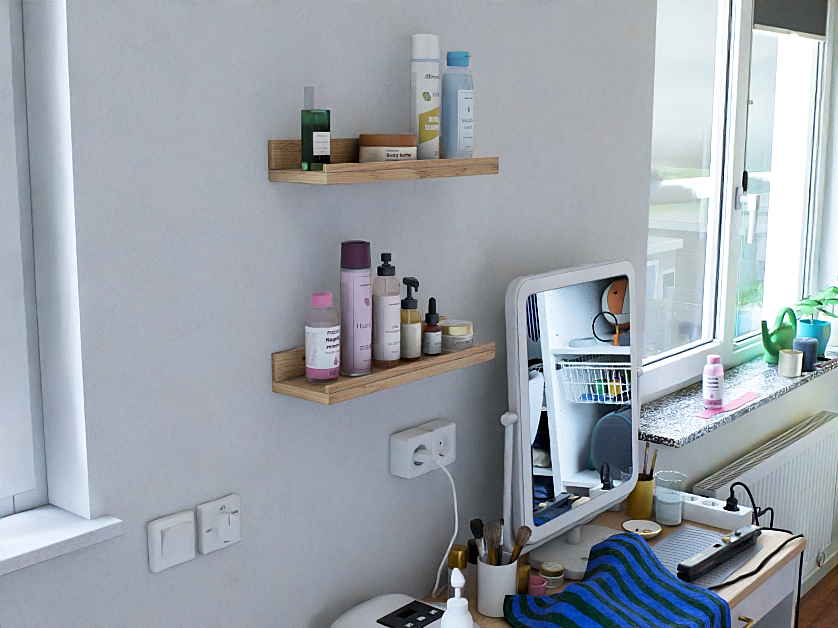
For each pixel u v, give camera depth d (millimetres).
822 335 3541
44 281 1483
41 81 1425
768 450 3244
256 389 1704
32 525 1467
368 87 1818
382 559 1997
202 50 1544
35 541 1412
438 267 2021
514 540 2337
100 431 1488
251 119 1630
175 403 1583
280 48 1657
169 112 1513
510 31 2107
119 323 1491
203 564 1661
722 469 3069
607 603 1953
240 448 1692
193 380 1604
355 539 1931
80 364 1454
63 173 1420
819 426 3500
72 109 1395
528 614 2006
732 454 3211
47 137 1433
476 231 2099
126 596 1554
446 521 2137
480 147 2077
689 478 2995
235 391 1671
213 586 1682
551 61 2229
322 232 1776
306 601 1851
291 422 1772
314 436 1818
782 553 2300
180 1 1504
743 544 2308
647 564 2112
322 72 1732
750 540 2321
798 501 3411
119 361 1499
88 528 1460
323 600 1884
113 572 1532
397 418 1981
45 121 1431
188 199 1557
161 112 1503
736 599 2101
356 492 1918
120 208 1470
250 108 1626
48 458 1539
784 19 3398
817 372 3335
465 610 1678
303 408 1790
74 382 1469
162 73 1496
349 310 1738
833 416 3623
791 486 3348
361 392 1706
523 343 2054
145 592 1580
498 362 2210
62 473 1520
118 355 1496
